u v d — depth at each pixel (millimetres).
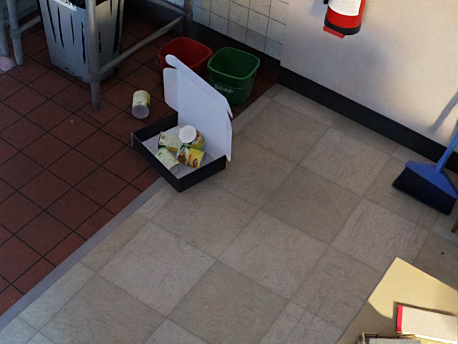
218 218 2503
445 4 2389
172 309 2197
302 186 2658
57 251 2328
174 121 2830
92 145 2734
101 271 2283
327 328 2186
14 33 2956
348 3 2464
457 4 2358
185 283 2278
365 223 2540
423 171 2572
